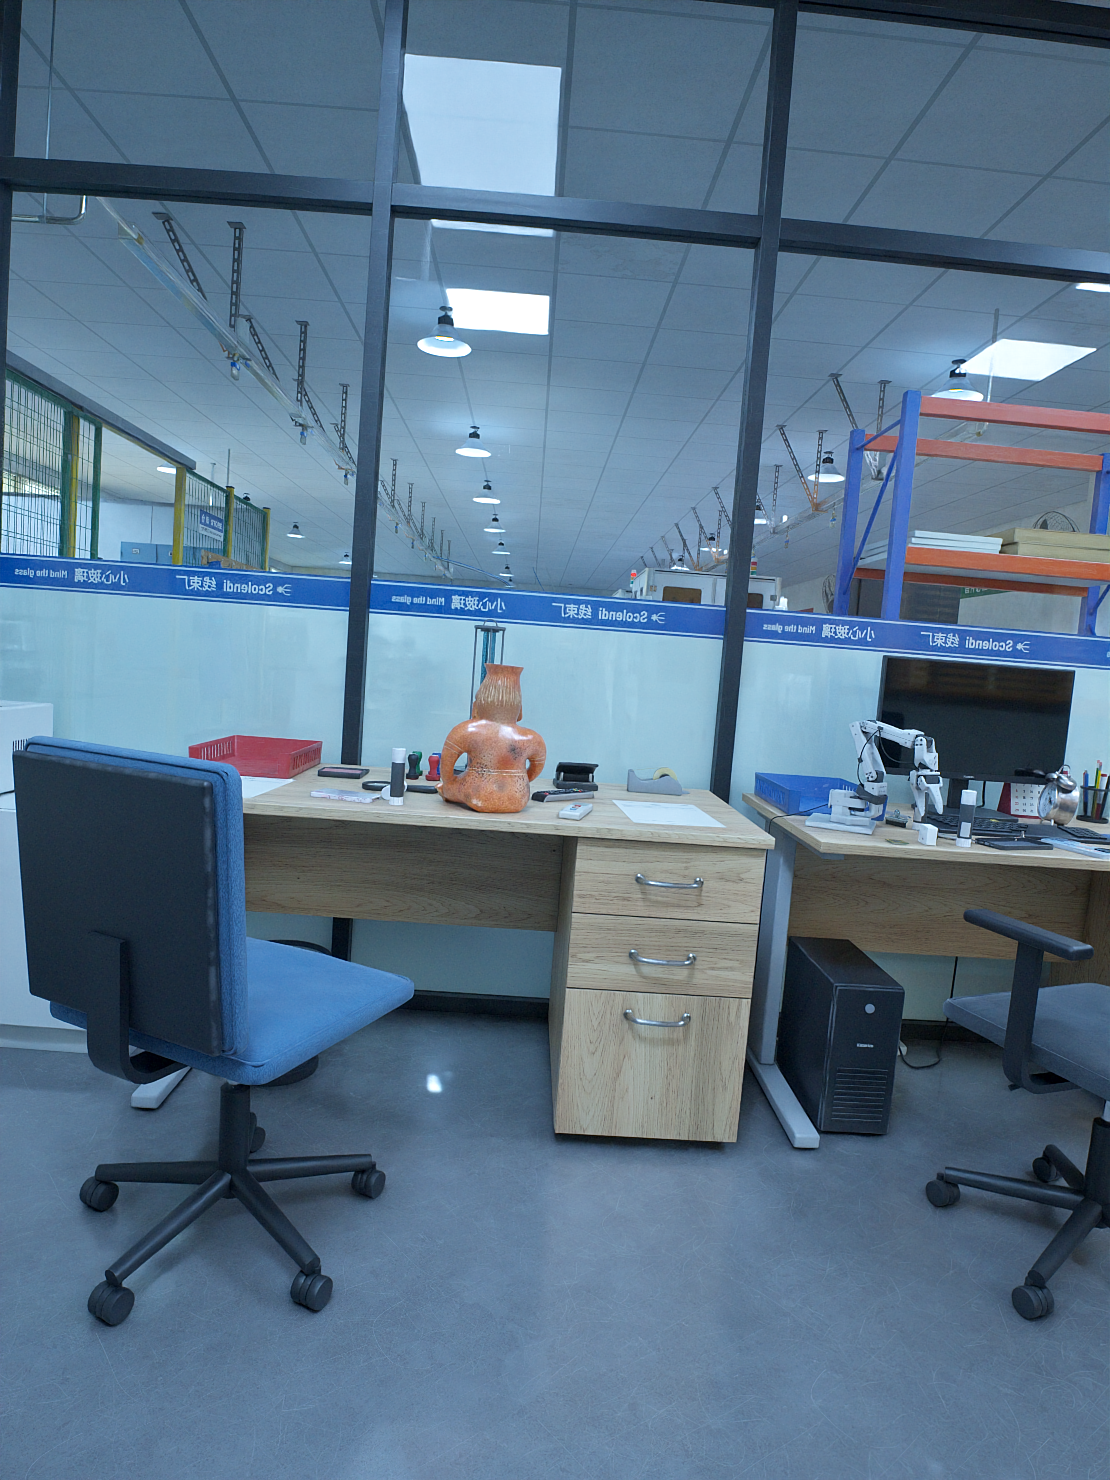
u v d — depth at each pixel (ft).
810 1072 6.982
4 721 7.254
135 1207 5.229
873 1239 5.451
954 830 6.773
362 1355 4.252
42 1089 6.486
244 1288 4.639
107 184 7.731
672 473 28.421
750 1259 5.187
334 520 44.566
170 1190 5.423
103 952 4.113
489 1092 7.005
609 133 10.406
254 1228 5.134
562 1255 5.110
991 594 32.837
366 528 8.055
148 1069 4.353
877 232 7.915
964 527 33.658
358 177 11.796
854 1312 4.790
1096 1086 4.642
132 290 16.241
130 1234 4.984
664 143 10.524
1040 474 24.748
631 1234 5.349
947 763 7.777
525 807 6.565
